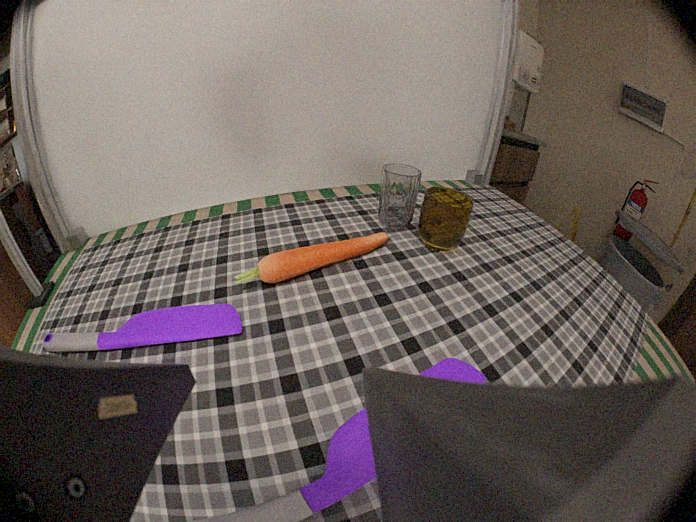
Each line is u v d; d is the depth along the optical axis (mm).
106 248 345
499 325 260
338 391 201
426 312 278
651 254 781
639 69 431
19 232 568
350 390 203
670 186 543
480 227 450
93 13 117
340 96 432
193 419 162
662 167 571
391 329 259
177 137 363
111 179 340
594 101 915
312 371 216
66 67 152
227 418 170
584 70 864
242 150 434
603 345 214
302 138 464
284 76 372
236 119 391
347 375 215
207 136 388
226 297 282
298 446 159
